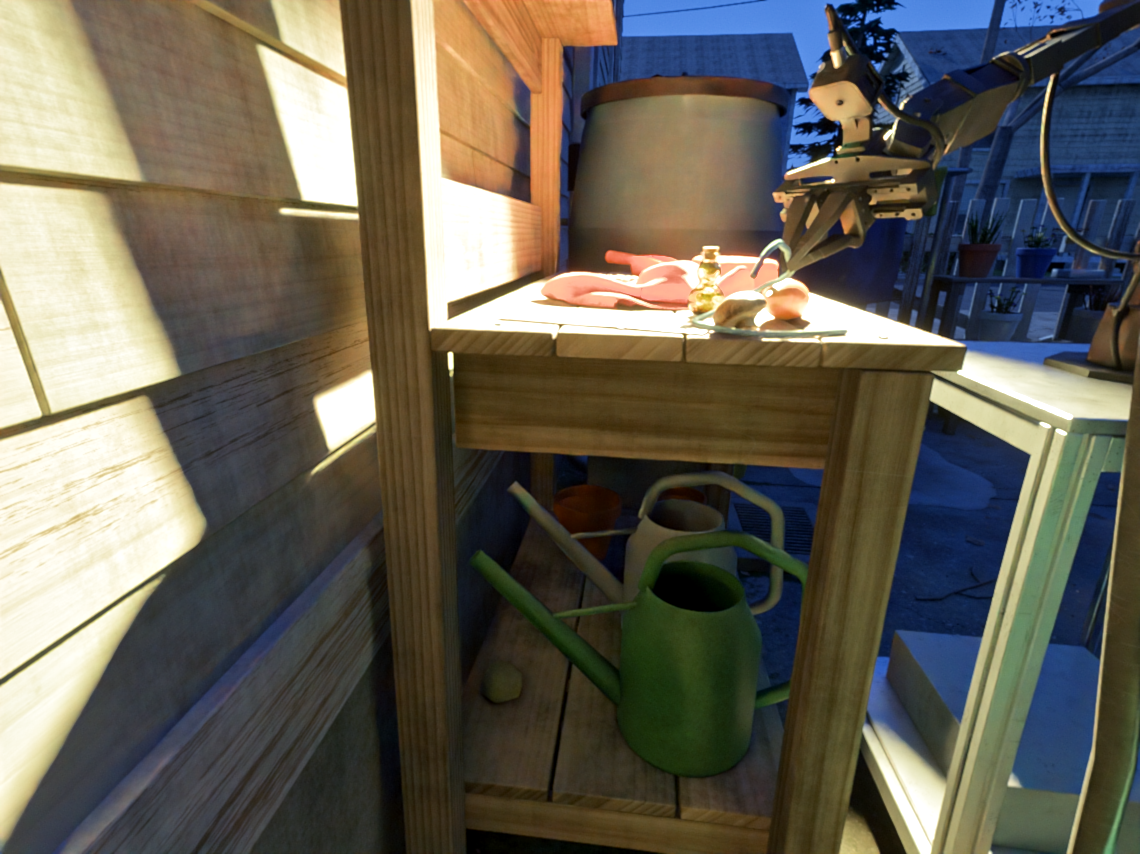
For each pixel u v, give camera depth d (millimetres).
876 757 998
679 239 1478
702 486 1699
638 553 1023
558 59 1289
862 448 557
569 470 2545
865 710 639
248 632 494
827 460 616
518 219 1130
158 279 388
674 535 987
